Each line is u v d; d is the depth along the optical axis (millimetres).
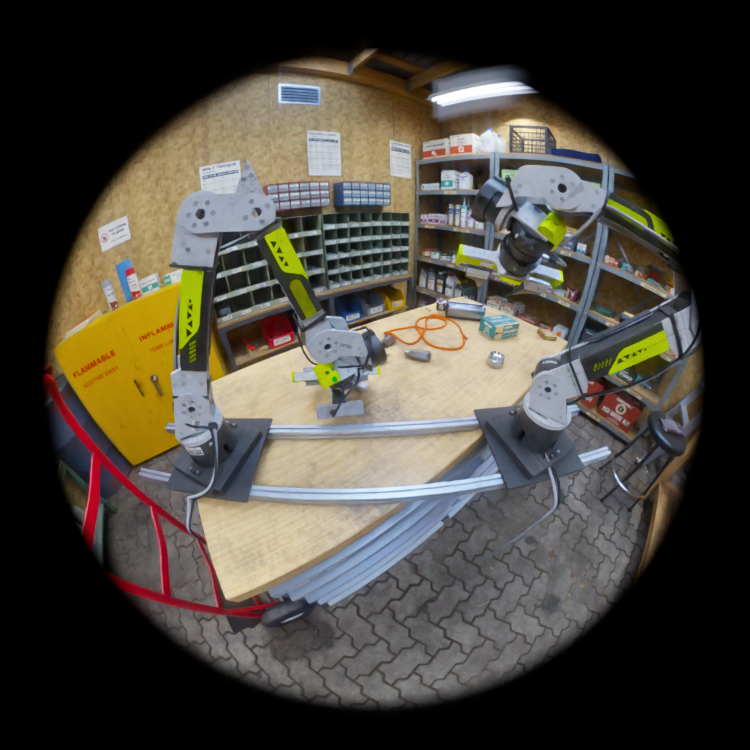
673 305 153
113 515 903
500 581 816
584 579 684
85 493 910
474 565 913
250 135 1036
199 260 210
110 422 1015
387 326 849
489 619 673
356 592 844
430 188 1968
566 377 284
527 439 358
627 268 951
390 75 1082
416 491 347
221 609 464
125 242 917
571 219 1360
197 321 241
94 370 843
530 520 1047
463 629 658
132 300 979
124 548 759
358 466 407
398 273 2189
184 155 855
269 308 1596
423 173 2016
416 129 1651
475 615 706
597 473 1183
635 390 1138
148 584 650
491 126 1372
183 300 219
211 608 423
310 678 481
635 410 1183
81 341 724
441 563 942
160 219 1015
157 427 1288
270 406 531
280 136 1160
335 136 1365
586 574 701
